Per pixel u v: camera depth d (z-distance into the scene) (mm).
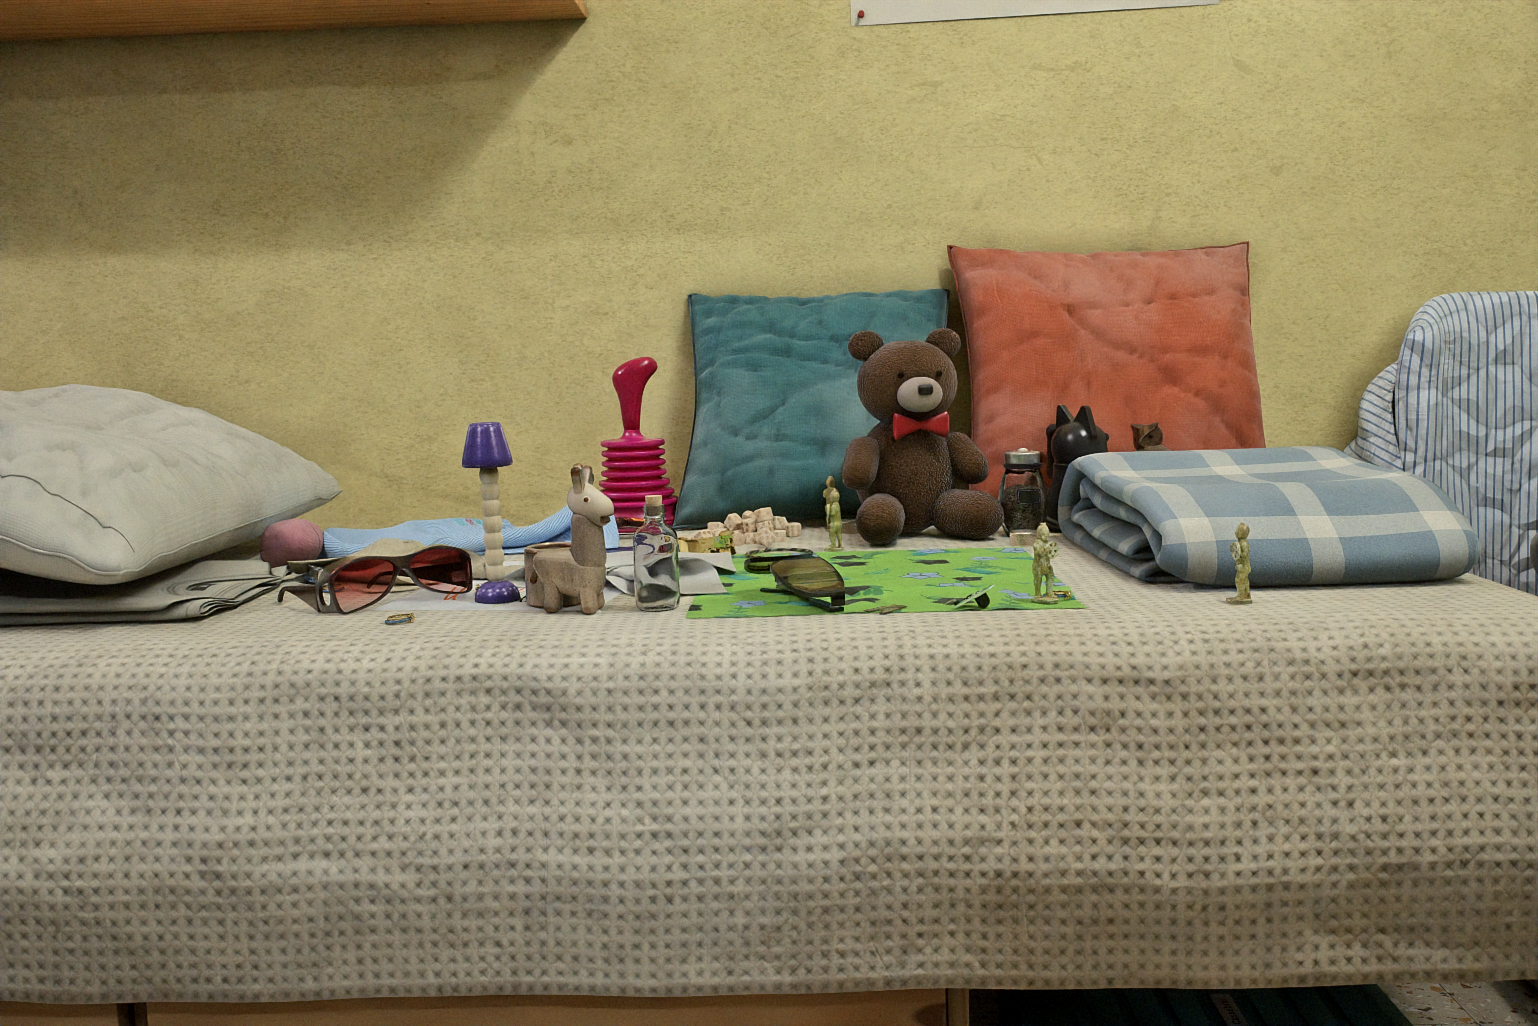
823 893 1071
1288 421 1994
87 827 1098
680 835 1078
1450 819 1058
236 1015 1139
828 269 1989
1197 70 1942
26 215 2016
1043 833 1067
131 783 1106
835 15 1949
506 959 1086
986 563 1466
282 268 2014
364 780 1098
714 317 1948
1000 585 1292
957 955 1074
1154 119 1951
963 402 2005
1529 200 1948
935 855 1068
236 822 1093
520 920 1081
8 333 2037
